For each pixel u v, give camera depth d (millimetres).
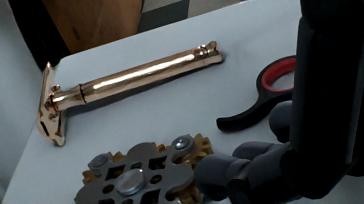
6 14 1237
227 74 303
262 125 261
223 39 331
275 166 138
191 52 309
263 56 304
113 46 374
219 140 264
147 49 355
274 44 309
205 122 278
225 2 2215
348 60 113
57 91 326
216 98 290
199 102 293
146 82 312
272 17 331
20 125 1296
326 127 122
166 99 305
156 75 310
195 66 310
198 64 309
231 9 355
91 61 369
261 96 266
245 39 323
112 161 256
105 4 2006
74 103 314
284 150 137
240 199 150
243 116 260
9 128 1298
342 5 105
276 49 304
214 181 156
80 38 1703
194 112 288
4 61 1229
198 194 225
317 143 125
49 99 305
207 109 286
